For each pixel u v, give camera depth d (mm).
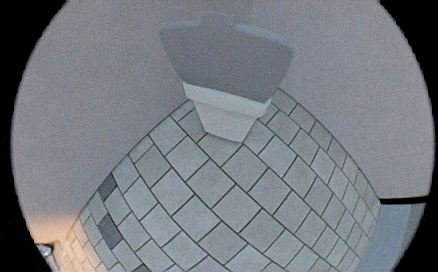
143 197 542
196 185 578
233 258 450
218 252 462
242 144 662
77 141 298
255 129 687
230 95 300
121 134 503
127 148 599
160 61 411
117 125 451
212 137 667
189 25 126
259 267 426
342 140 639
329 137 685
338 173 595
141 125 586
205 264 434
